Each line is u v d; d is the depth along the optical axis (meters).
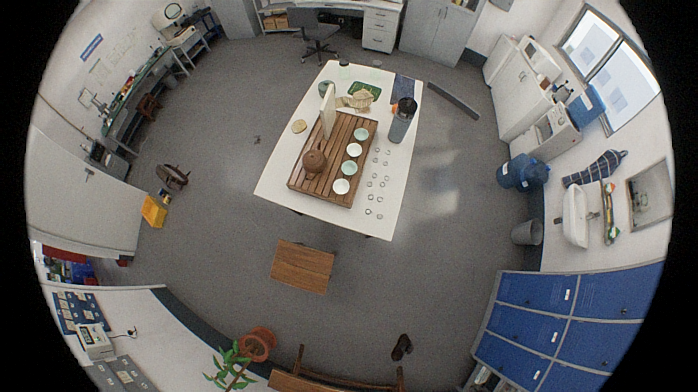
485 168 1.656
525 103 1.281
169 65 2.034
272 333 1.139
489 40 1.726
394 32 1.803
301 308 1.250
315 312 1.243
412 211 1.516
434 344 1.118
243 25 2.218
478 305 1.216
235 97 1.954
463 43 1.723
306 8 1.280
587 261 0.512
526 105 1.266
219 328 1.117
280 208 1.516
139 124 1.889
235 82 2.058
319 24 1.784
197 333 0.894
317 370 1.044
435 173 1.629
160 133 1.832
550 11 0.640
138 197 1.339
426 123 1.812
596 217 0.512
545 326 0.486
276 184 0.808
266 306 1.239
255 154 1.681
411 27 1.828
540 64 1.006
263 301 1.253
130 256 1.170
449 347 1.092
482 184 1.598
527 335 0.586
